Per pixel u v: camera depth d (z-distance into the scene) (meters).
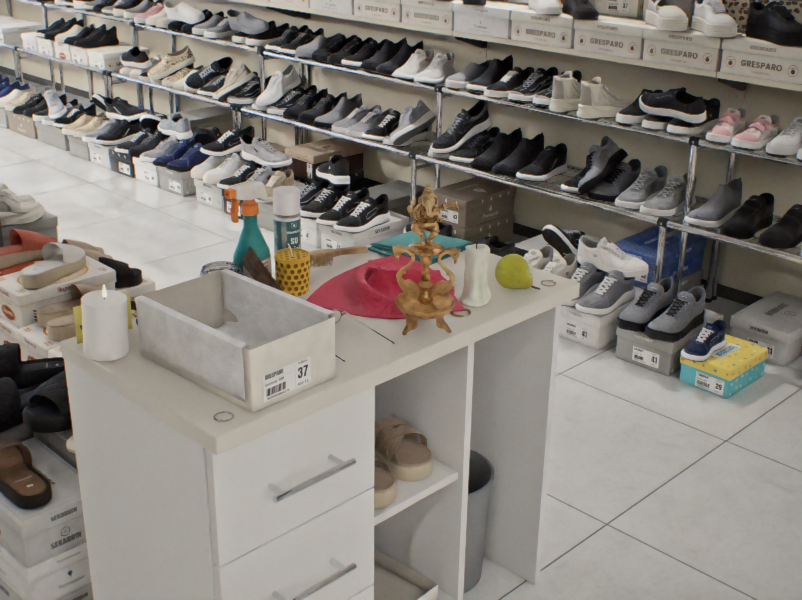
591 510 2.710
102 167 5.652
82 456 1.901
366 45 4.775
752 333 3.551
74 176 5.487
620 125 3.796
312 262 2.147
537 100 4.019
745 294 3.988
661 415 3.186
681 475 2.873
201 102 6.176
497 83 4.194
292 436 1.677
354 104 4.914
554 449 2.991
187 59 5.683
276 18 5.487
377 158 5.220
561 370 3.460
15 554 2.142
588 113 3.837
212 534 1.630
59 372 2.572
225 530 1.629
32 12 7.454
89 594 2.237
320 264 2.196
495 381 2.340
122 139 5.621
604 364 3.506
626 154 3.938
